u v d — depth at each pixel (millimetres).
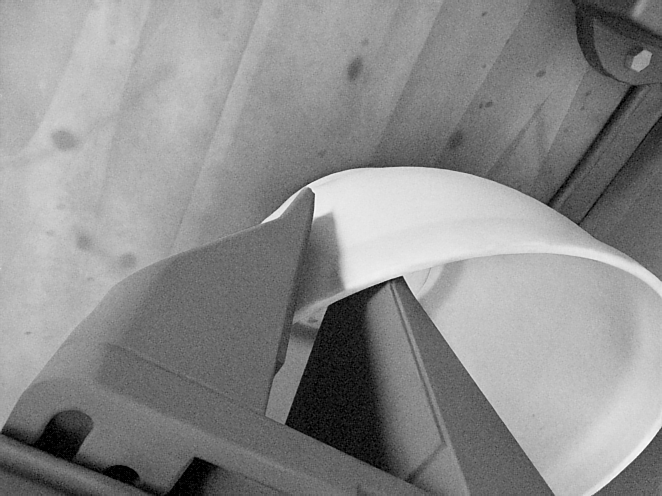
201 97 177
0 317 209
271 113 186
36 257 197
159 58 167
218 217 206
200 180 195
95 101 170
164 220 201
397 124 201
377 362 89
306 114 190
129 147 181
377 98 193
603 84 213
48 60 159
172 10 159
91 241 199
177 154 187
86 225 195
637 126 230
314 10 169
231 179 198
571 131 223
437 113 202
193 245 211
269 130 190
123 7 156
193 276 61
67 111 169
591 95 214
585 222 251
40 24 153
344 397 93
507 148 220
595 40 187
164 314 52
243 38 169
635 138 233
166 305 54
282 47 174
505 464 69
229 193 201
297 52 176
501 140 217
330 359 107
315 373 110
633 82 201
